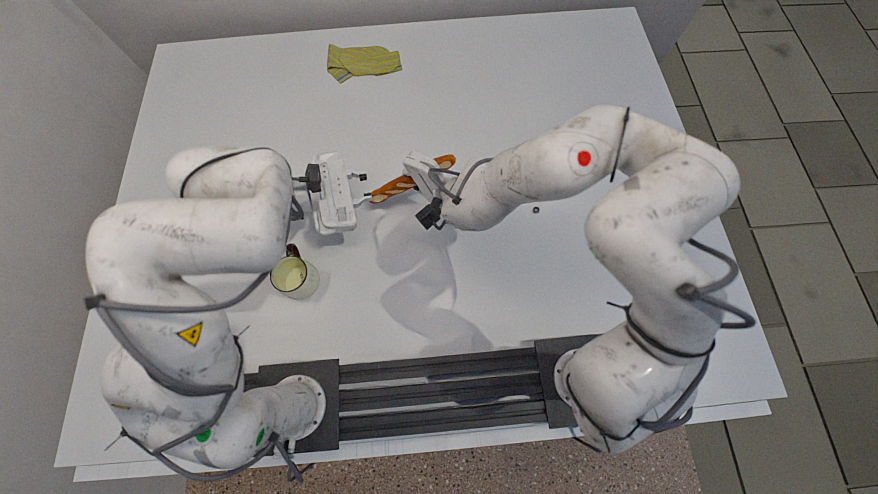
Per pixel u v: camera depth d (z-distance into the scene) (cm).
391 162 100.7
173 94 110.4
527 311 85.7
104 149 119.8
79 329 107.3
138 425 45.1
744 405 78.1
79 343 107.0
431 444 76.4
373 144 102.8
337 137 103.9
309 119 106.2
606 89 108.8
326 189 80.7
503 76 111.0
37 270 96.7
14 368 89.5
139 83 136.4
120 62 128.1
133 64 134.0
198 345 36.2
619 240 31.3
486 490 144.8
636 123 39.9
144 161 102.0
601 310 85.5
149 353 34.6
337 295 87.6
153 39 125.9
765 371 80.2
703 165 34.0
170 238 34.3
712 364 80.9
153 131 105.6
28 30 97.5
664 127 38.2
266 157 44.6
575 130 39.7
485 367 77.6
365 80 111.2
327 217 77.9
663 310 32.8
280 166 45.2
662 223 31.2
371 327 84.9
